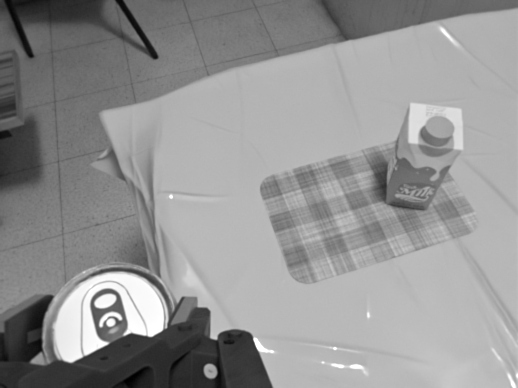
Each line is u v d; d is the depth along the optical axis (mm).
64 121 1685
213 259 544
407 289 524
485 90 691
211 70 1807
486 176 606
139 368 123
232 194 603
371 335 497
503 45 740
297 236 565
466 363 478
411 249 550
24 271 1358
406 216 575
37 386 98
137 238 1405
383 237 560
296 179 612
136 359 122
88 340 181
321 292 526
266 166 628
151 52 1826
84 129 1659
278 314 513
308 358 486
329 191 600
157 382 131
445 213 575
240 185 612
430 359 482
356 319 508
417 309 511
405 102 684
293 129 663
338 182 607
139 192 631
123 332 184
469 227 563
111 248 1389
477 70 716
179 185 597
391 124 662
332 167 621
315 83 707
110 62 1854
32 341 178
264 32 1923
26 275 1350
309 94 698
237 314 510
